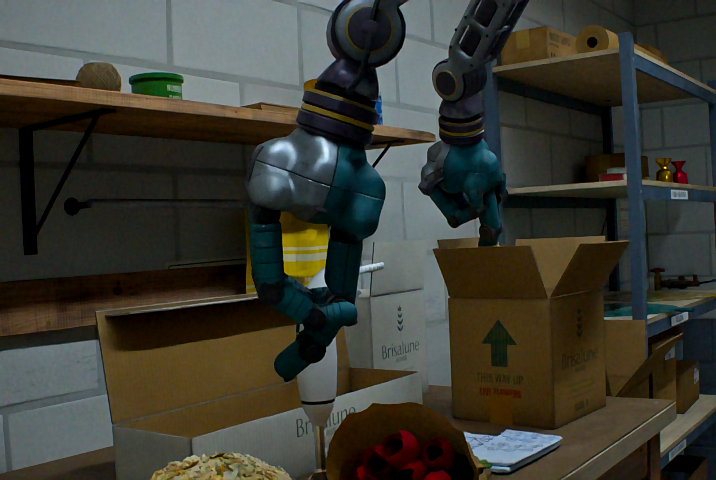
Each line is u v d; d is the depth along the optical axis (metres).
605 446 1.338
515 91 2.797
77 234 1.464
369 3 0.846
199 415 1.312
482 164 1.527
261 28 1.861
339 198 0.857
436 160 1.553
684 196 2.771
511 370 1.528
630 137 2.374
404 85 2.317
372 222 0.891
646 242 3.976
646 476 1.616
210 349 1.352
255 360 1.431
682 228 3.884
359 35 0.846
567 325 1.517
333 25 0.854
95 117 1.257
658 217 3.950
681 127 3.863
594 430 1.451
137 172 1.577
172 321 1.298
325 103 0.860
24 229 1.372
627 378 2.029
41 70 1.409
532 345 1.498
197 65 1.704
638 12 3.953
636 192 2.371
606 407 1.631
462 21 1.408
